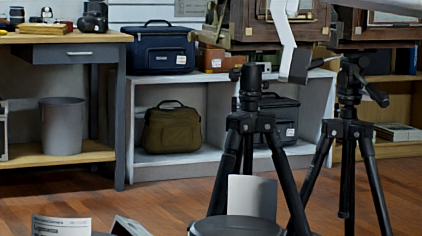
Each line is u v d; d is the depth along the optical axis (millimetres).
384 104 2279
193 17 5247
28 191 4680
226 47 2173
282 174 2344
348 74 2415
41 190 4704
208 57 5046
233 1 2134
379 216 2401
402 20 2227
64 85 5030
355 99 2417
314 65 2381
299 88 5622
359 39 2204
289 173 2347
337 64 5371
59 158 4625
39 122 5009
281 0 472
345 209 2489
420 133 5711
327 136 2426
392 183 5046
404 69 5702
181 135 5040
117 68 4607
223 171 2290
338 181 5052
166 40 4905
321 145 2438
